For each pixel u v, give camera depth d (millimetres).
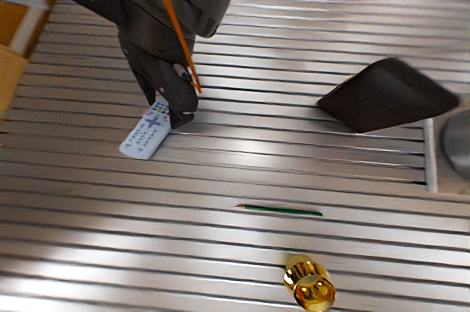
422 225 182
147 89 166
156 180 194
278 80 222
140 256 178
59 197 191
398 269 174
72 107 213
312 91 215
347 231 181
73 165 210
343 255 180
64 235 183
